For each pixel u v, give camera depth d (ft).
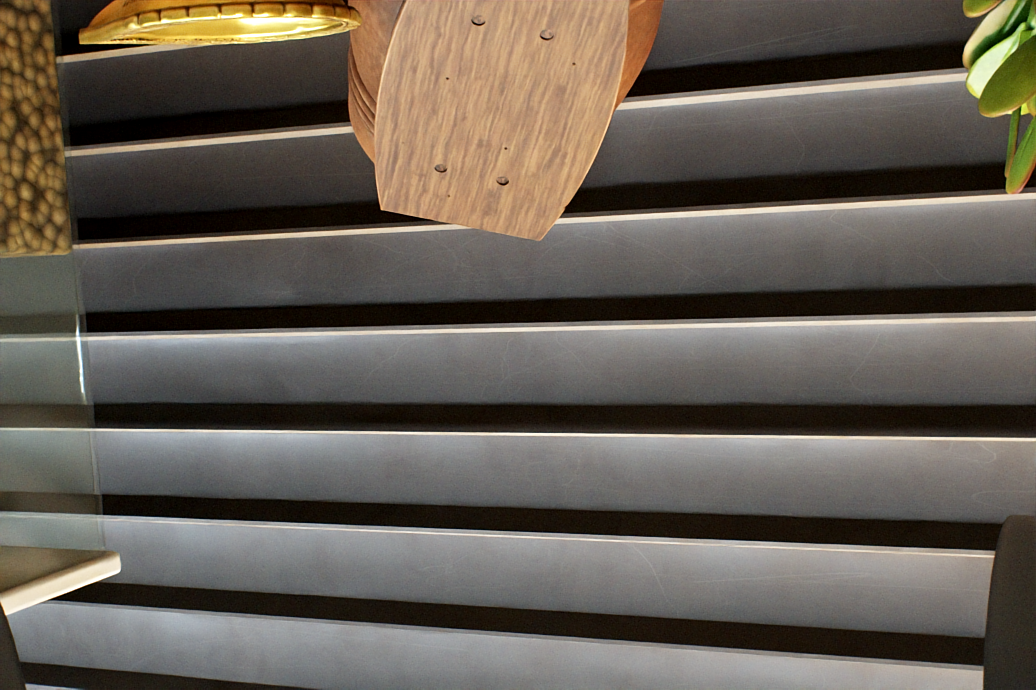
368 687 3.574
